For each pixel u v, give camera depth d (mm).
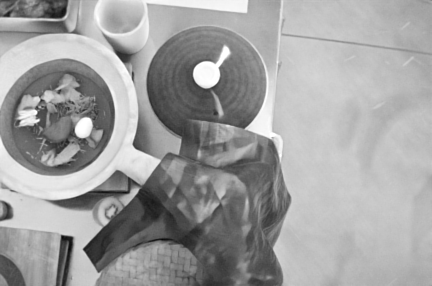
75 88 827
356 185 1738
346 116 1776
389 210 1724
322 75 1799
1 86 795
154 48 891
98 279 776
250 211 748
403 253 1700
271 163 833
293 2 1843
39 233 789
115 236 796
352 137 1764
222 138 843
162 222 780
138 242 784
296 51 1813
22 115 791
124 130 773
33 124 800
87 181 756
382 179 1741
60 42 794
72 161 808
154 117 872
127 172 763
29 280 777
